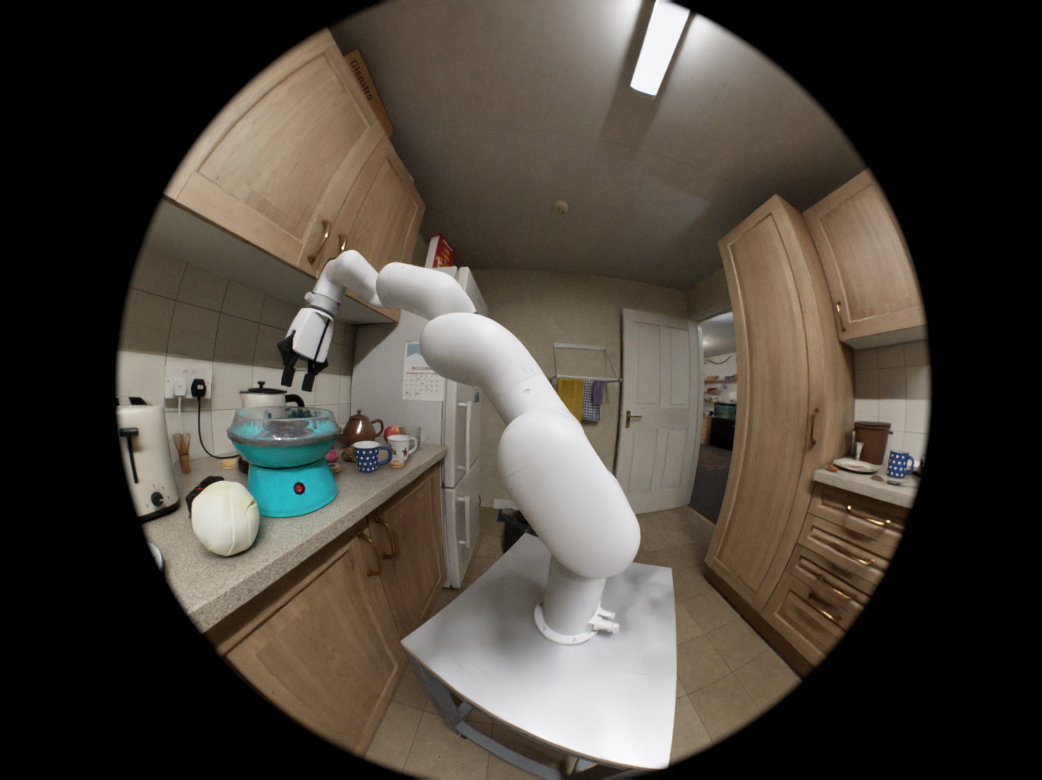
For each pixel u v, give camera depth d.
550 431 0.181
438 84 0.360
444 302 0.308
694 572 0.885
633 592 0.306
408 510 0.587
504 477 0.189
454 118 0.540
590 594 0.223
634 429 1.784
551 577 0.256
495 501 1.898
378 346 0.913
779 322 0.588
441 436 0.903
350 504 0.330
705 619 0.526
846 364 0.375
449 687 0.124
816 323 0.399
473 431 1.233
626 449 1.765
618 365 1.945
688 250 1.308
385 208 0.624
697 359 1.812
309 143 0.213
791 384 0.539
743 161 0.448
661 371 1.796
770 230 0.519
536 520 0.177
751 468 0.711
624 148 0.652
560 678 0.145
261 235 0.219
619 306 1.965
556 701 0.109
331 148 0.283
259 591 0.087
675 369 1.805
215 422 0.268
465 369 0.267
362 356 0.912
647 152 0.638
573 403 1.751
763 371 0.699
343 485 0.394
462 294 0.342
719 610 0.541
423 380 0.903
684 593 0.747
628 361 1.791
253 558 0.109
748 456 0.745
